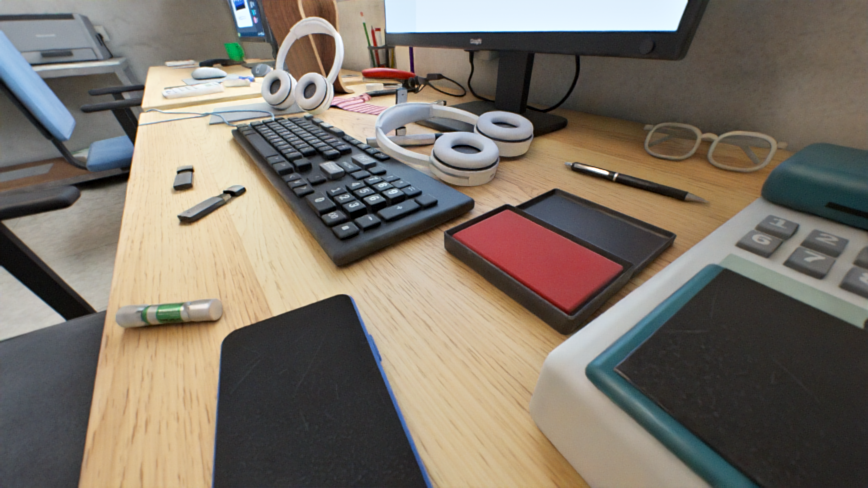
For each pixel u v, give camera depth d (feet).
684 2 0.833
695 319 0.326
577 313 0.516
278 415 0.413
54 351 1.559
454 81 2.518
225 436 0.393
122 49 7.423
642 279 0.655
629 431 0.270
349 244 0.708
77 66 5.869
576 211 0.877
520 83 1.631
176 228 0.875
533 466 0.383
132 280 0.693
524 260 0.645
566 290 0.570
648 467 0.259
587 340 0.342
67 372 1.474
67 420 1.306
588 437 0.311
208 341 0.551
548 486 0.366
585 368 0.299
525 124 1.217
